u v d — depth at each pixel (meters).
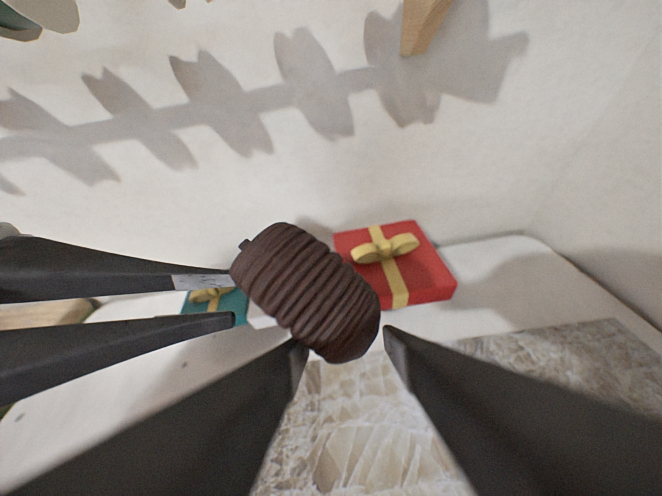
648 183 0.266
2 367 0.079
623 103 0.276
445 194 0.365
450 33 0.227
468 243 0.416
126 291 0.130
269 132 0.276
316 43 0.223
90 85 0.231
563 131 0.309
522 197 0.384
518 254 0.379
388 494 0.201
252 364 0.061
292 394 0.068
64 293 0.120
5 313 0.449
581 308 0.298
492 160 0.330
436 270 0.261
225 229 0.376
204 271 0.140
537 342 0.273
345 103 0.261
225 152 0.288
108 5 0.195
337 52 0.229
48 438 0.284
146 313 0.414
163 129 0.264
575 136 0.315
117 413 0.293
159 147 0.278
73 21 0.147
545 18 0.226
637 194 0.276
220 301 0.311
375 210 0.375
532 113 0.288
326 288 0.078
